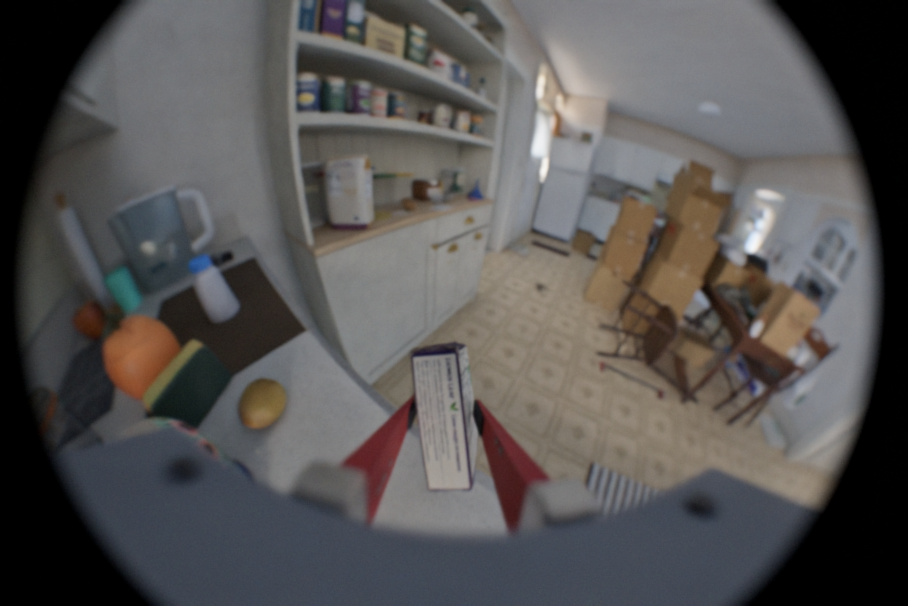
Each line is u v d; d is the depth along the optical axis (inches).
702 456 24.75
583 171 108.20
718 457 22.60
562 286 87.94
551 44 56.23
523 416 40.92
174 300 10.45
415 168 43.74
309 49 12.49
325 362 9.28
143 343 3.96
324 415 7.15
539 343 59.44
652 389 44.14
